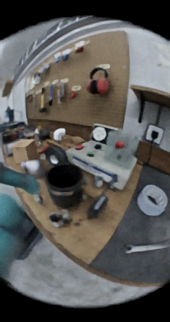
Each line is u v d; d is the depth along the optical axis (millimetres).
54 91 685
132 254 123
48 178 229
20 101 1478
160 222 185
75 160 402
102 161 355
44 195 278
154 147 425
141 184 345
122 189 303
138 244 144
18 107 1689
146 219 208
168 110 300
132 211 240
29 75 818
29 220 669
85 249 148
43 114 952
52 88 639
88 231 191
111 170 309
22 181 78
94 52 296
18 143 396
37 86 809
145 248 124
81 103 585
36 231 623
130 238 165
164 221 184
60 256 557
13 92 1722
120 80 350
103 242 164
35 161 336
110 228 198
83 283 274
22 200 244
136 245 143
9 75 1475
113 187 321
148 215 219
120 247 147
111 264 108
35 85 826
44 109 819
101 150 441
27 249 459
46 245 641
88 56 338
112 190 318
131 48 178
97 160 359
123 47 181
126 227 196
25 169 312
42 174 352
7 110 968
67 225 202
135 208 249
